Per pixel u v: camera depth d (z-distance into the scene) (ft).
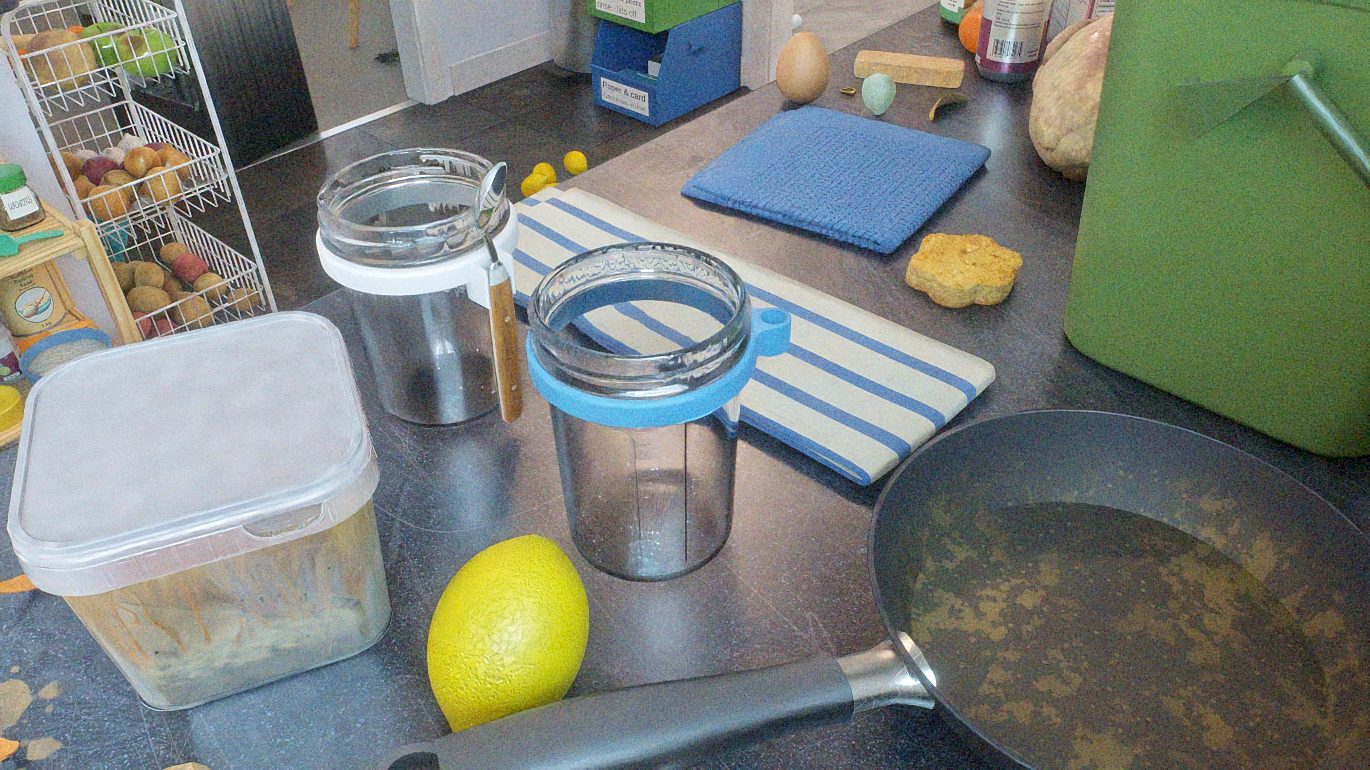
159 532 1.102
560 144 9.537
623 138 9.620
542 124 9.897
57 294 5.402
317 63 11.258
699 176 2.409
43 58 5.507
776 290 1.977
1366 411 1.551
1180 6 1.429
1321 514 1.364
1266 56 1.384
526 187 8.548
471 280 1.521
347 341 1.934
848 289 2.050
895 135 2.527
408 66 10.209
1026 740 1.230
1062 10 2.974
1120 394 1.775
